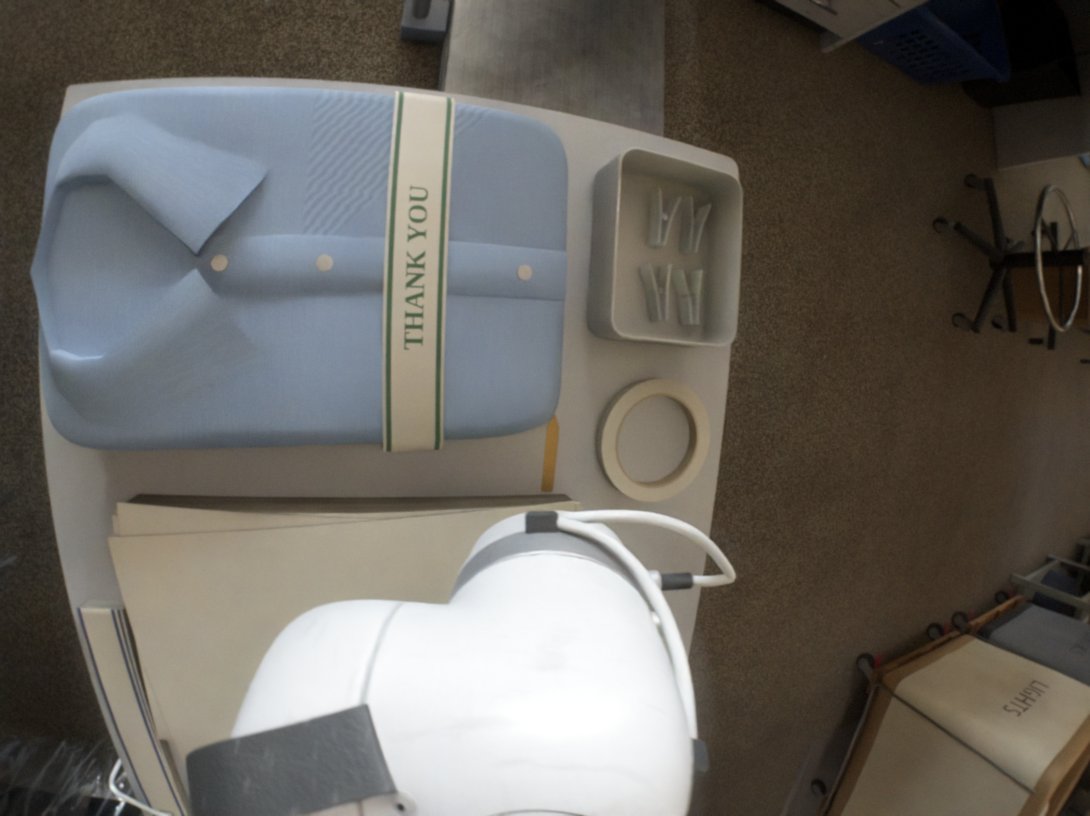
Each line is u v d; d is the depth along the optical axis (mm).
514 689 98
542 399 335
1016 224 1439
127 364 225
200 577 281
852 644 1389
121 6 555
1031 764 764
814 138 1047
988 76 966
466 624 121
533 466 386
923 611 1527
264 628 299
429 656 108
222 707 295
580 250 372
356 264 275
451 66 706
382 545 318
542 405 335
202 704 289
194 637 283
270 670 107
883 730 1218
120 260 222
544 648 111
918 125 1176
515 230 309
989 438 1515
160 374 238
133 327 223
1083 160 1674
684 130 936
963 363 1379
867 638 1415
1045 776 715
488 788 85
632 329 391
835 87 1051
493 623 121
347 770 87
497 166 297
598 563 160
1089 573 1757
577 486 401
